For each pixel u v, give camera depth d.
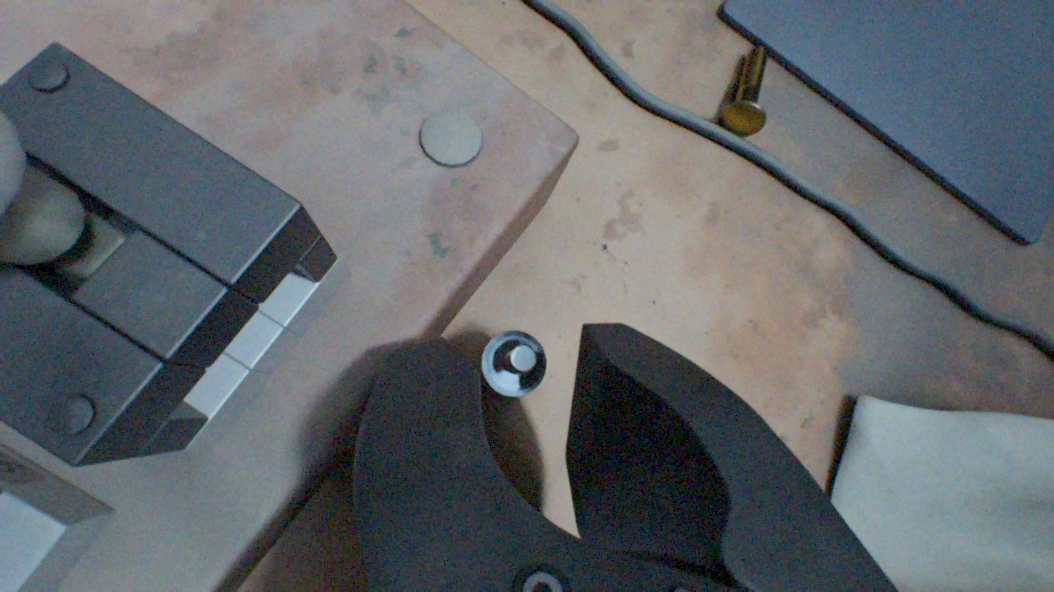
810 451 0.229
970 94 0.292
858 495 0.222
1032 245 0.280
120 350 0.087
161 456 0.133
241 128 0.157
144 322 0.088
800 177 0.255
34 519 0.110
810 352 0.240
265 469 0.136
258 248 0.095
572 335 0.222
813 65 0.276
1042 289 0.274
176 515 0.130
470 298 0.218
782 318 0.242
